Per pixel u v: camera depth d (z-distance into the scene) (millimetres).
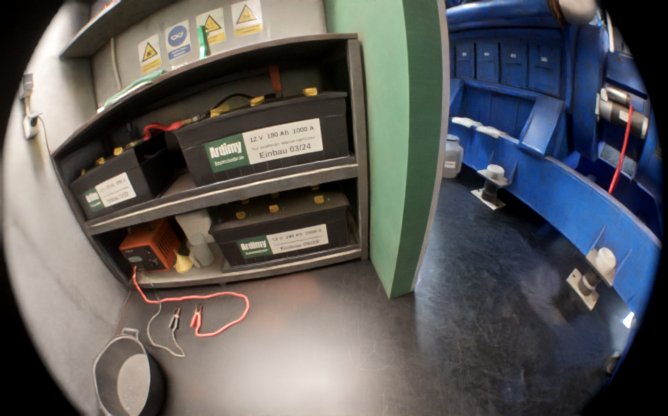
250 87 794
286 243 759
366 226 758
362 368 479
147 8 378
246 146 550
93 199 461
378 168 570
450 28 1055
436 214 1050
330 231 772
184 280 724
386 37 329
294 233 742
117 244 698
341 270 822
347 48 452
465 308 579
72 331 227
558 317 383
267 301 716
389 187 521
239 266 770
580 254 544
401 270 594
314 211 707
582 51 276
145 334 519
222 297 729
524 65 683
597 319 247
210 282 755
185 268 767
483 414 249
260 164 587
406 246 538
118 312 552
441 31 270
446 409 309
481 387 327
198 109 779
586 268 465
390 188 516
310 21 688
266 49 424
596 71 247
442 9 244
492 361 384
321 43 454
